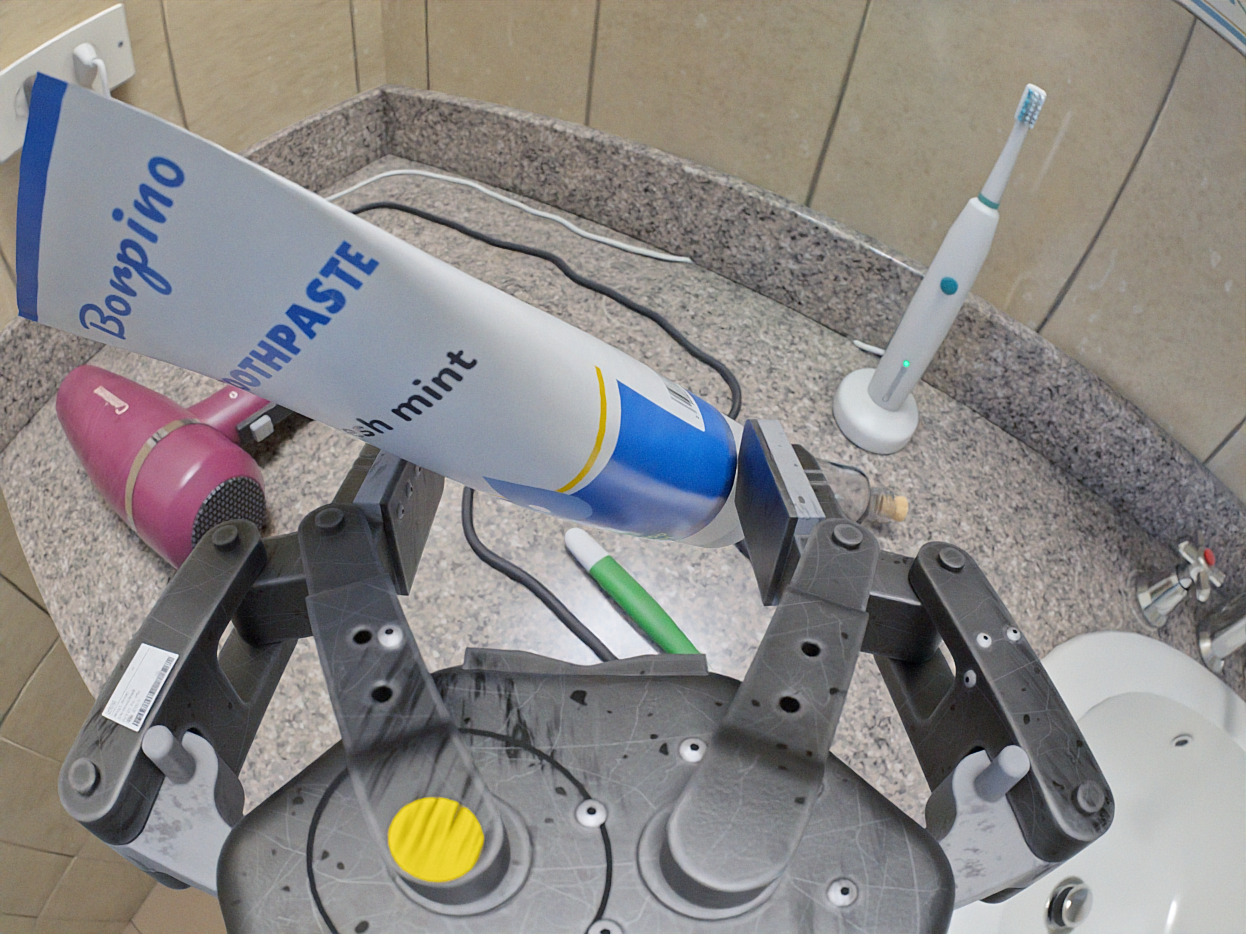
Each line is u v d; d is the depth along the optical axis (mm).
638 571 314
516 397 82
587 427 94
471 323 71
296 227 51
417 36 457
